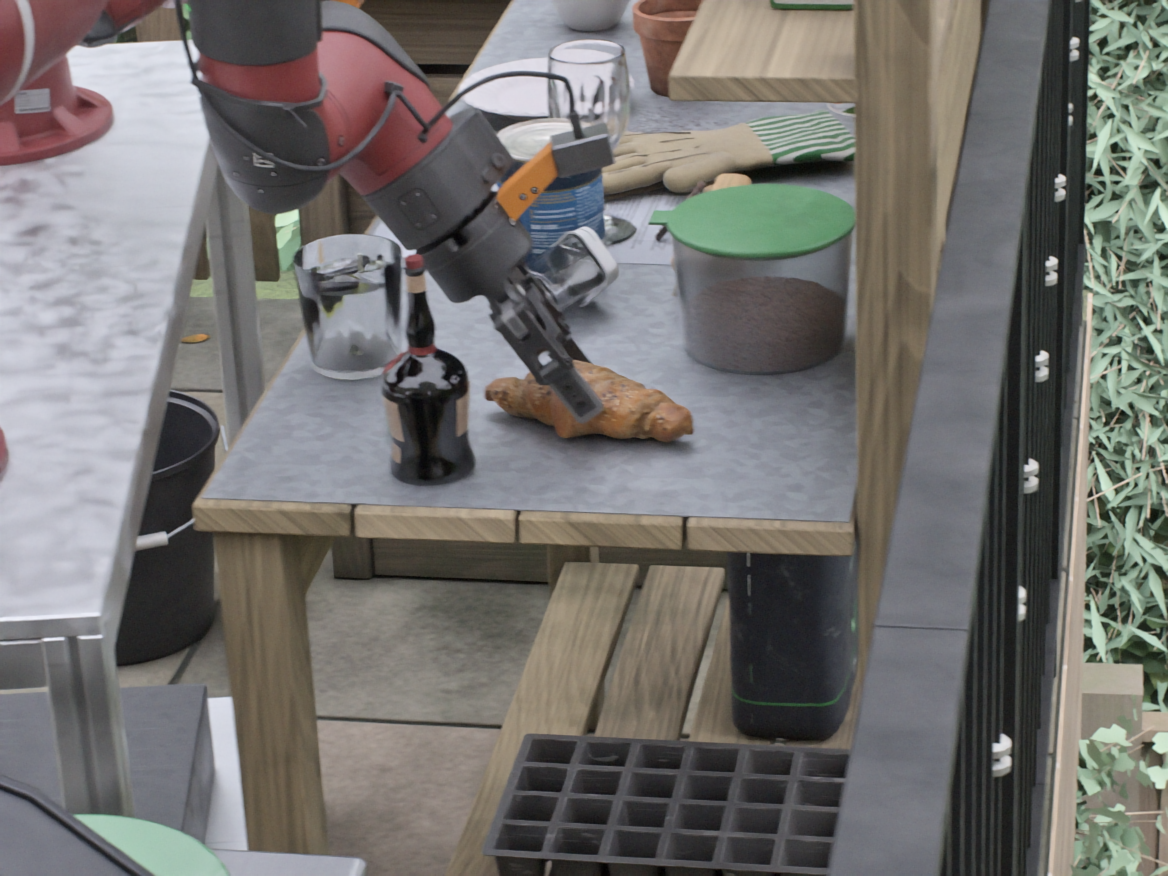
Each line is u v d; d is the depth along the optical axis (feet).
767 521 7.033
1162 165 21.293
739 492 7.165
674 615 11.084
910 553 4.953
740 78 6.605
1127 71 20.712
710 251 7.621
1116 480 22.294
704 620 11.040
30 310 8.157
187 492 12.213
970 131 6.707
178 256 8.455
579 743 9.994
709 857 9.494
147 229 8.651
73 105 9.419
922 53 6.510
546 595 12.802
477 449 7.441
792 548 7.023
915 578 4.876
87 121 9.403
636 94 9.727
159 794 9.946
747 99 6.621
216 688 12.232
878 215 6.681
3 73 6.839
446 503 7.186
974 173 6.476
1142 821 15.842
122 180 9.017
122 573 7.033
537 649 10.907
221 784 10.624
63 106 9.353
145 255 8.473
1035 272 8.896
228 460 7.451
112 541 6.917
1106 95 20.557
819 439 7.401
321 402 7.730
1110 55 21.157
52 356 7.874
